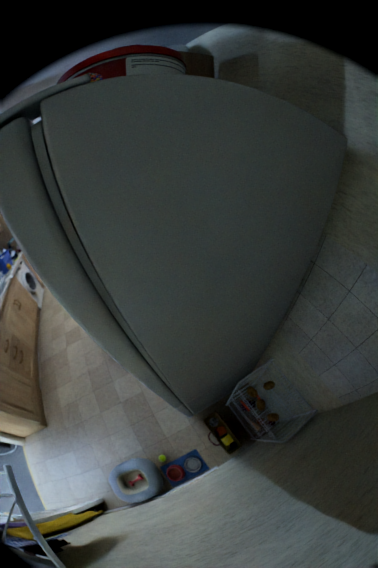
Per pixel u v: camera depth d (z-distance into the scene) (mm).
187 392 726
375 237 288
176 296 283
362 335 446
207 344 480
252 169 177
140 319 273
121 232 162
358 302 422
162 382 510
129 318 257
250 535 204
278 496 330
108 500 908
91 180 106
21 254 1824
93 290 194
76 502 812
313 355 706
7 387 920
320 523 134
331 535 86
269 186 211
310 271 542
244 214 232
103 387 1583
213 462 1194
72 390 1539
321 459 375
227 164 159
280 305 595
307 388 834
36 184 76
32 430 1127
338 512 132
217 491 633
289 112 112
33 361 1534
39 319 2130
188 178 154
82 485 952
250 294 415
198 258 250
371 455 210
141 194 144
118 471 1028
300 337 739
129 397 1535
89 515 334
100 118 64
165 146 115
